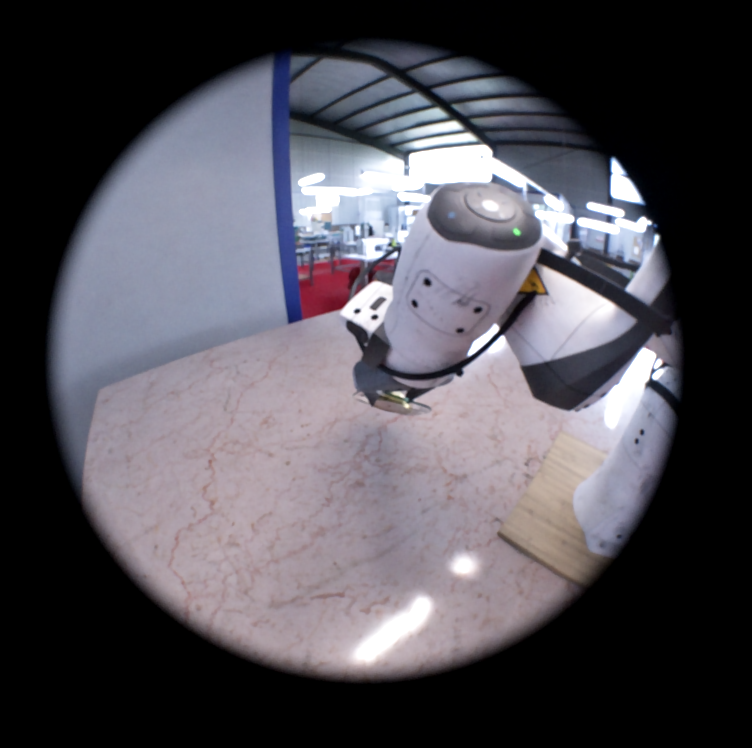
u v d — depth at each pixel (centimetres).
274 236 138.6
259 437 52.3
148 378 72.3
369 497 40.4
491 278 13.5
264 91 96.0
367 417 57.8
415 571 29.4
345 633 22.1
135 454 44.8
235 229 123.2
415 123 898.4
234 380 71.5
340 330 101.4
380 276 35.9
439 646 19.8
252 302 144.8
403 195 566.9
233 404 61.9
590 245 801.4
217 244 120.2
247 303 143.0
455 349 20.6
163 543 29.5
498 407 59.0
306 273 694.7
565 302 16.1
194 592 24.0
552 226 665.9
